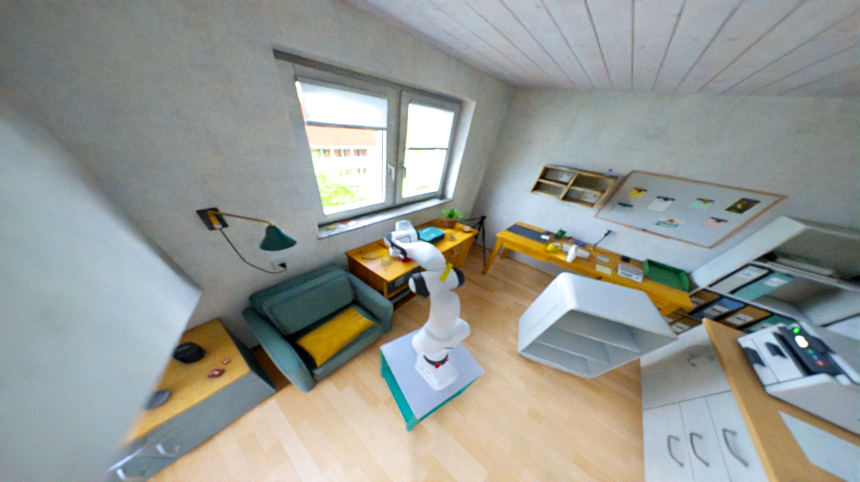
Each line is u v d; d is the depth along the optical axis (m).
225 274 1.056
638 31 0.747
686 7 0.594
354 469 1.035
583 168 1.955
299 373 0.994
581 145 1.886
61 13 0.481
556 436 1.240
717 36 0.715
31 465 0.107
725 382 1.060
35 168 0.338
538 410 1.347
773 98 1.255
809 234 1.377
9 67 0.474
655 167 1.676
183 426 0.880
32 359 0.142
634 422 1.349
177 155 0.725
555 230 2.367
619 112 1.654
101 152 0.617
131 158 0.660
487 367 1.553
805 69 0.868
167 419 0.777
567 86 1.648
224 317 1.181
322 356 1.093
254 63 0.733
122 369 0.206
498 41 0.983
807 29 0.621
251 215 0.992
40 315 0.169
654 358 1.569
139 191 0.709
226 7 0.631
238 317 1.244
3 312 0.146
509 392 1.421
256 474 0.986
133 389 0.201
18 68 0.481
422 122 1.550
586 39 0.854
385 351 1.089
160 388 0.850
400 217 1.836
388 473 1.036
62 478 0.114
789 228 1.303
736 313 1.574
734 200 1.511
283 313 1.104
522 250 2.041
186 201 0.805
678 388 1.252
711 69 0.987
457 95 1.512
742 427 0.892
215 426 1.021
